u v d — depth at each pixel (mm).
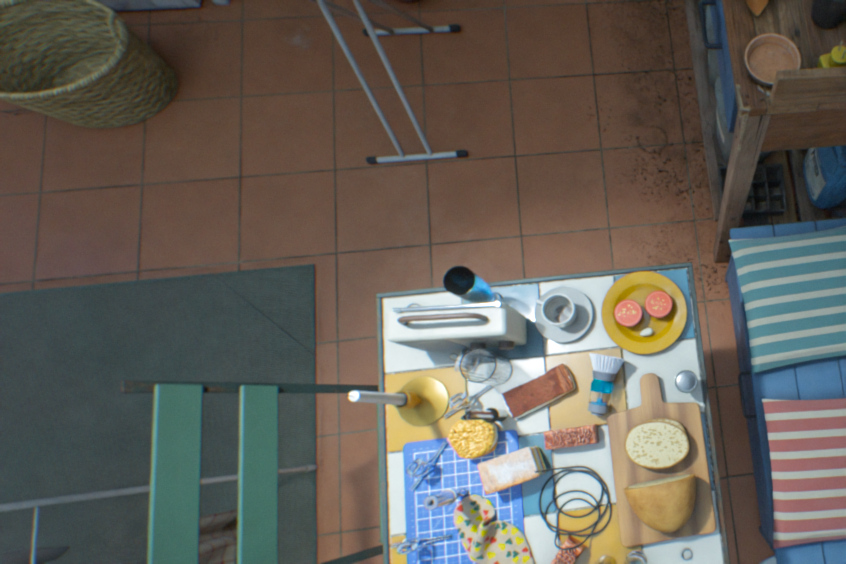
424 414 896
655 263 1730
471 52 1803
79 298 1563
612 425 911
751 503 1624
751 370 1239
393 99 1752
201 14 1748
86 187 1623
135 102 1603
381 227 1676
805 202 1539
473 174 1730
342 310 1623
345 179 1693
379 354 916
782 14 914
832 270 1225
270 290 1612
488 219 1709
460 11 1826
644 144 1797
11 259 1570
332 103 1732
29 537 1448
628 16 1876
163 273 1599
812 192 1482
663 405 923
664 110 1825
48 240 1588
